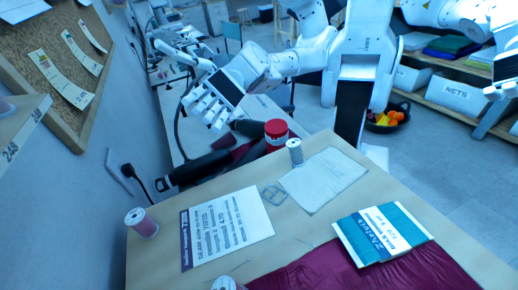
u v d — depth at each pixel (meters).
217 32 5.100
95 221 0.345
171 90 1.363
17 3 0.344
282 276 0.276
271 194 0.381
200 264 0.306
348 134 0.826
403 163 1.606
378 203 0.341
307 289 0.267
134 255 0.331
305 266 0.286
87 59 0.550
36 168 0.273
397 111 1.934
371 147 1.265
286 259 0.297
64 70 0.424
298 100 2.491
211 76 0.393
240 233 0.333
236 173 0.431
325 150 0.444
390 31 0.615
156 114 1.407
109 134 0.539
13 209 0.223
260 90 0.567
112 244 0.363
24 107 0.201
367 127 1.890
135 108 0.916
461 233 0.292
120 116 0.680
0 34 0.292
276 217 0.347
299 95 2.574
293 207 0.356
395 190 0.354
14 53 0.303
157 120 1.347
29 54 0.333
